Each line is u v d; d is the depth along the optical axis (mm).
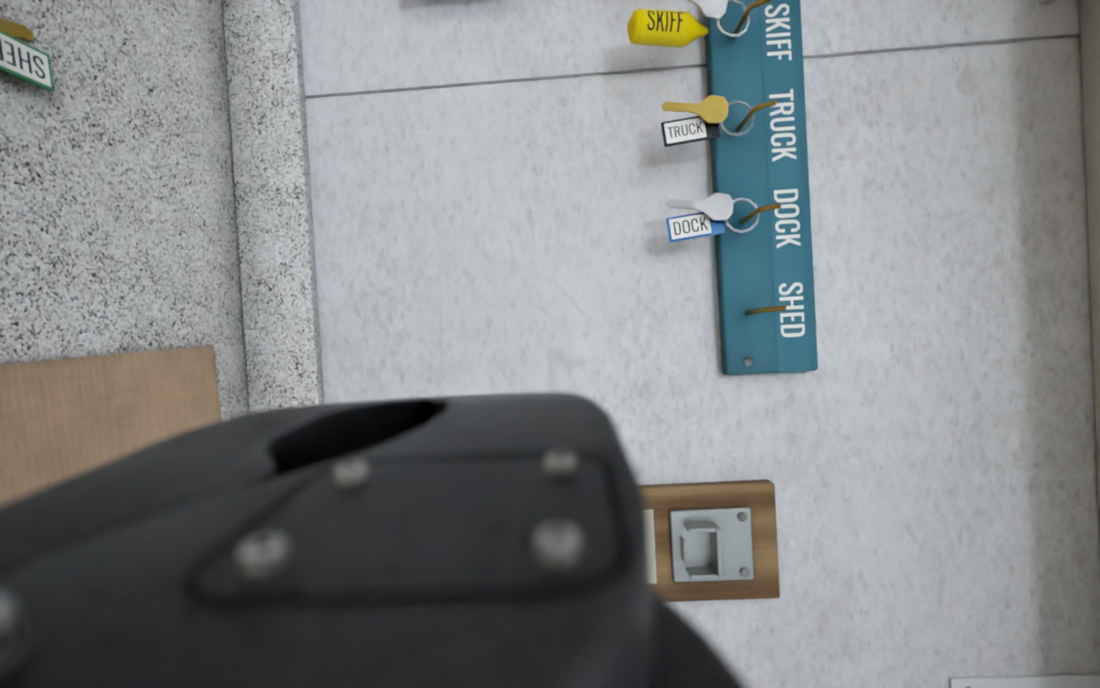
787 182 472
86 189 339
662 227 495
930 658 491
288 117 490
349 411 87
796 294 474
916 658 492
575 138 497
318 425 79
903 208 485
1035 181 479
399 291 507
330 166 508
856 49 484
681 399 497
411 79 502
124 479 54
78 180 334
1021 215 480
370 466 53
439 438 61
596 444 56
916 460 488
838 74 485
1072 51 476
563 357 501
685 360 496
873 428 489
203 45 463
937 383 486
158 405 383
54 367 306
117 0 372
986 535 487
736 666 499
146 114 393
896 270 486
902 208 485
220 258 470
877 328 488
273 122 491
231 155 494
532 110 498
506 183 500
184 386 410
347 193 507
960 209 482
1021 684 485
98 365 335
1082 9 469
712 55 474
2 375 278
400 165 504
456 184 502
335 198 508
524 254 501
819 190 488
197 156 447
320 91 507
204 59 463
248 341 496
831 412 491
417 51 502
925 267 485
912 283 485
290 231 492
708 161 492
